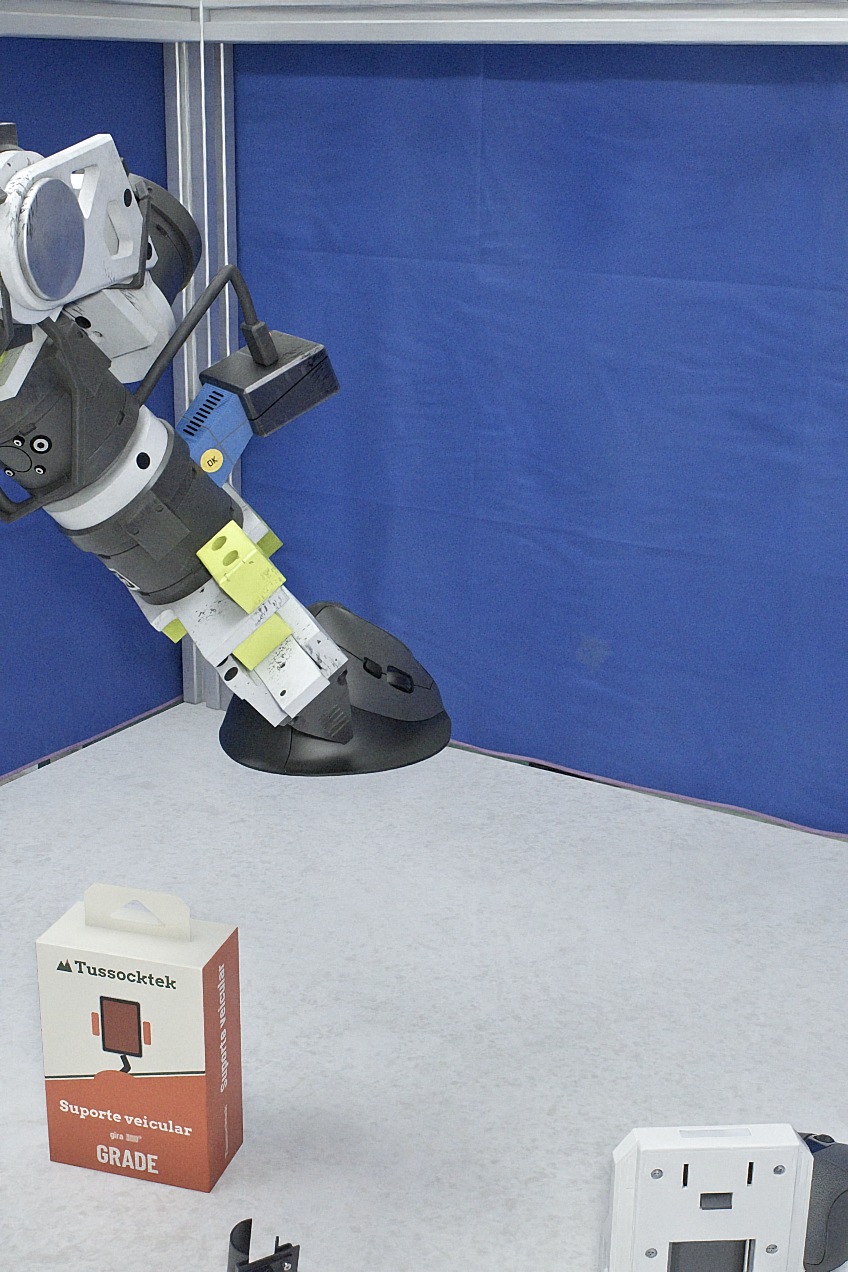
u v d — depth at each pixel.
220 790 1.311
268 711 0.675
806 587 1.206
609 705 1.317
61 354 0.621
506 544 1.330
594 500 1.277
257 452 1.436
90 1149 0.850
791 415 1.180
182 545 0.682
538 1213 0.826
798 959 1.070
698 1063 0.955
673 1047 0.970
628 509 1.264
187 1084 0.820
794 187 1.139
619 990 1.031
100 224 0.612
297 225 1.353
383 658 0.764
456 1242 0.805
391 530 1.381
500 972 1.050
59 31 1.175
